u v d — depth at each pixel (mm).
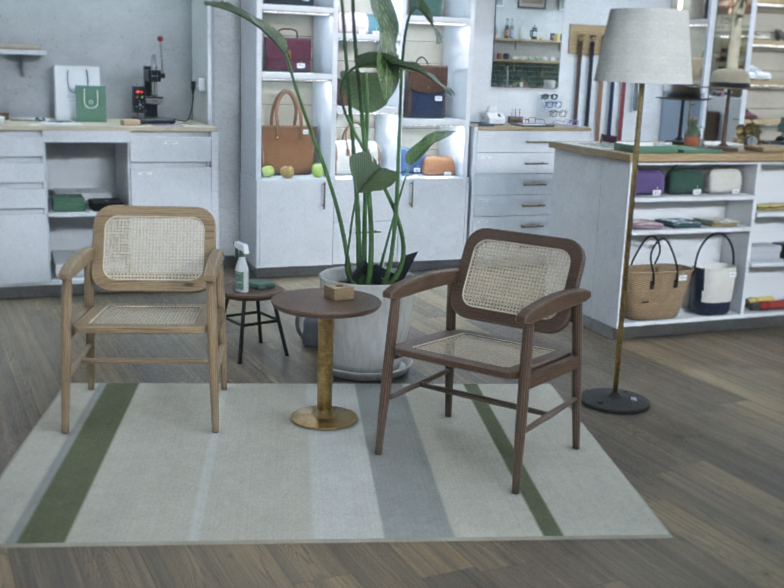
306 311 3445
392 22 3749
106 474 3169
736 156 4914
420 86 6287
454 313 3649
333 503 3016
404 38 3889
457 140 6464
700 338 5051
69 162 5873
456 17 6385
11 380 4055
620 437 3655
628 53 3596
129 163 5433
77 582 2532
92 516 2880
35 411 3716
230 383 4090
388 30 3719
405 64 3674
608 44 3667
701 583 2632
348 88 4118
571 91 7039
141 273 3803
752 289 5454
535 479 3242
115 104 5941
